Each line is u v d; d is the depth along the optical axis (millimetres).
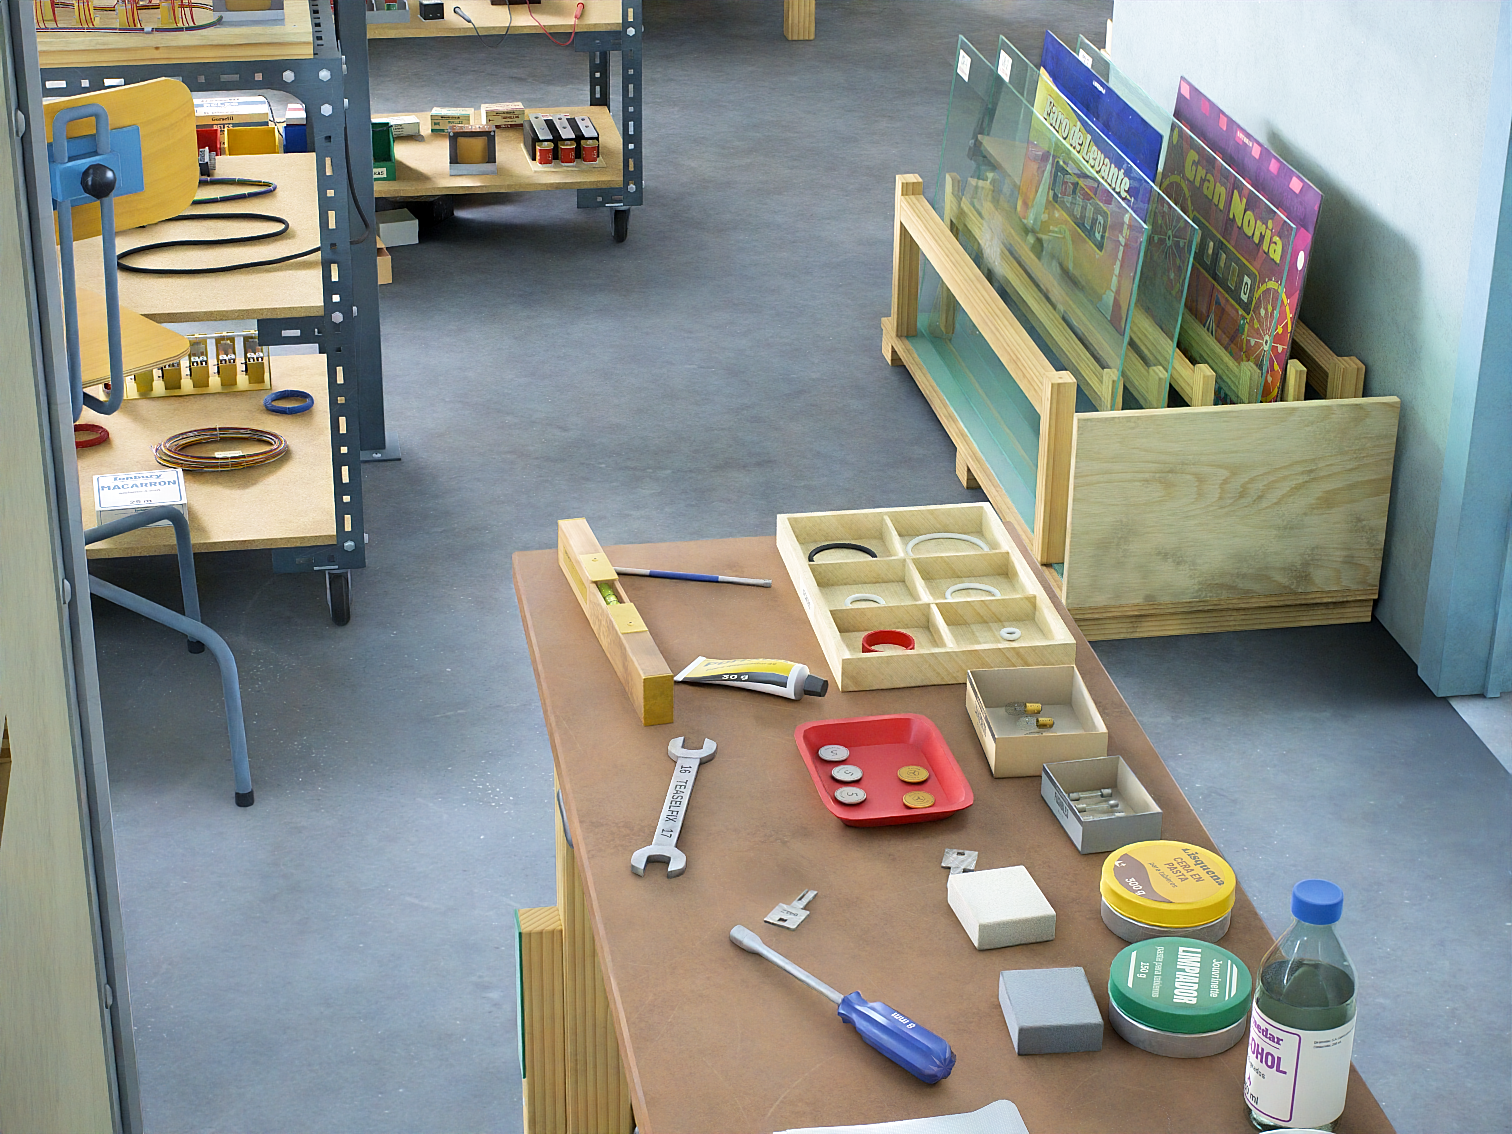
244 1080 3071
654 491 4558
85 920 634
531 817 3600
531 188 5577
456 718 3841
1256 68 4519
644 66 6965
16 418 546
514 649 4034
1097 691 2205
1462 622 3885
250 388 4538
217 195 4329
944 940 1875
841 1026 1782
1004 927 1859
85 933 632
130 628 4081
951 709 2175
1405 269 3973
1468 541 3831
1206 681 3968
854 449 4729
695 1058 1748
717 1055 1751
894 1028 1735
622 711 2165
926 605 2285
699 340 5198
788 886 1935
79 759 634
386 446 4704
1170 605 4060
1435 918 3402
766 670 2181
